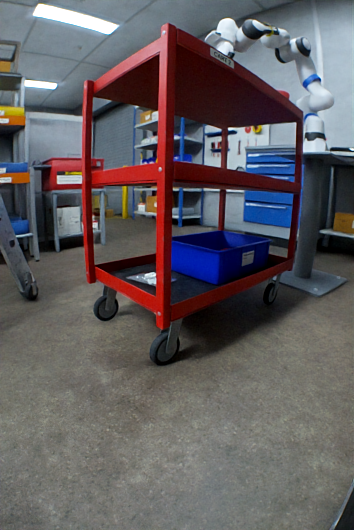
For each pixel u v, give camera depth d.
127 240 2.501
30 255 1.890
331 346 0.777
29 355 0.706
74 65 3.839
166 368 0.699
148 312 1.037
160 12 2.459
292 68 2.283
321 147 1.216
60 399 0.552
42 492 0.318
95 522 0.283
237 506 0.318
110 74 0.646
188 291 0.811
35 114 2.060
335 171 2.218
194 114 0.992
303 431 0.463
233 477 0.376
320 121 1.182
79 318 0.962
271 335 0.868
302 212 1.380
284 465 0.388
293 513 0.290
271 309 1.073
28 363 0.669
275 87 2.505
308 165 1.283
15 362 0.664
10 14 2.012
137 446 0.446
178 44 0.447
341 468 0.355
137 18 2.581
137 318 0.985
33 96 5.055
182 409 0.551
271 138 2.725
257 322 0.963
